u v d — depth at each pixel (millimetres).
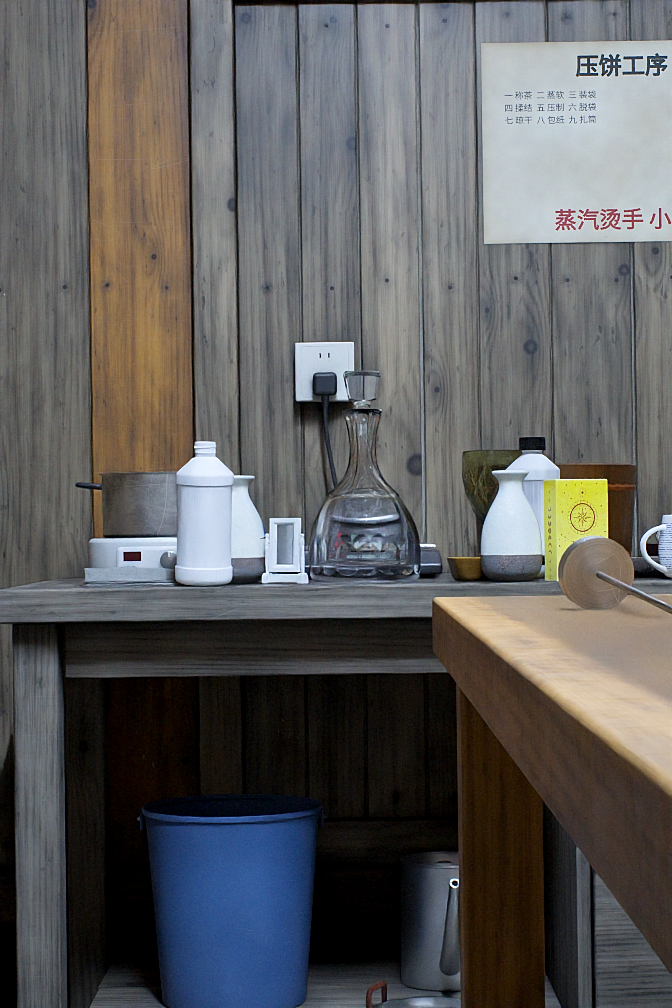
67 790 3092
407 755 3195
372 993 2893
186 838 2764
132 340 3202
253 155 3203
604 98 3200
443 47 3203
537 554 2613
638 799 467
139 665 2621
